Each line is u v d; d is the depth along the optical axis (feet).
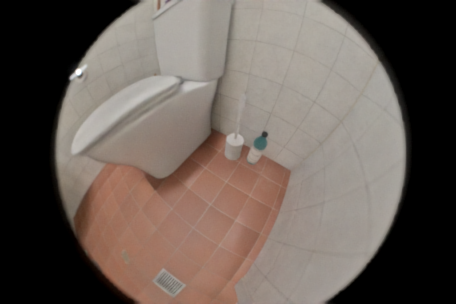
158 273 0.617
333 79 0.577
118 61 0.726
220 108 1.911
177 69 1.006
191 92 0.958
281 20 0.397
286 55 0.722
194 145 1.946
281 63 0.831
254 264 0.923
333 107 0.785
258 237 1.236
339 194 0.527
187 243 1.078
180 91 0.888
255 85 1.238
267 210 1.510
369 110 0.316
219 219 1.377
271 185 1.789
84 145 0.232
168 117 0.903
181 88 0.945
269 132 1.697
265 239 1.213
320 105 0.896
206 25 0.475
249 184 1.771
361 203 0.264
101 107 0.475
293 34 0.477
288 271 0.434
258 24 0.547
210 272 0.833
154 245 0.918
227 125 2.156
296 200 1.206
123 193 1.261
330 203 0.584
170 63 0.960
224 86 1.500
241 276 0.817
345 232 0.270
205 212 1.417
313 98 0.900
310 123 1.145
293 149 1.625
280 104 1.243
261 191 1.709
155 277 0.543
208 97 1.336
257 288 0.464
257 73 1.089
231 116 1.915
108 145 0.443
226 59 1.113
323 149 1.102
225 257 1.017
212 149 2.141
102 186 1.143
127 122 0.506
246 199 1.607
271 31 0.565
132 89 0.652
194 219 1.325
